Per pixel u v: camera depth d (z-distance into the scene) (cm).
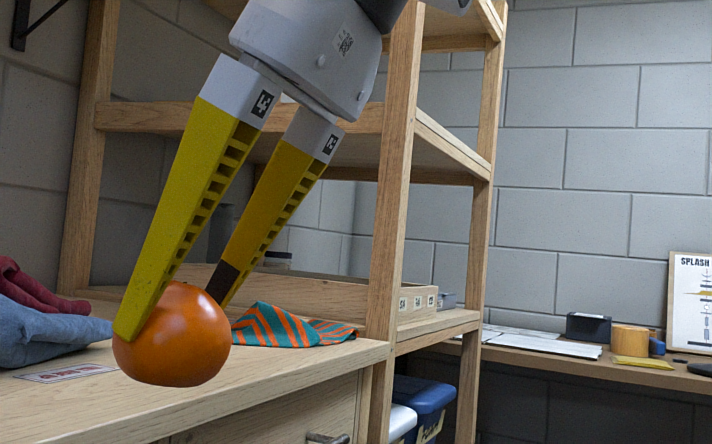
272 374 63.5
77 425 42.3
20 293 66.7
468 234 230.0
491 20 146.6
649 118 211.4
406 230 238.9
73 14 122.2
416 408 130.2
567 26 223.9
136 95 138.2
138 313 32.1
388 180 98.5
